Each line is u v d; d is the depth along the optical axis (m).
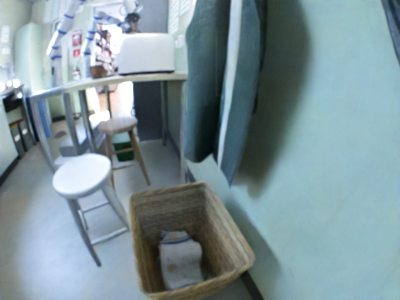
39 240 0.579
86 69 1.299
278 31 0.266
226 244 0.479
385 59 0.067
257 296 0.431
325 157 0.233
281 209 0.359
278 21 0.253
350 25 0.103
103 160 0.578
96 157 0.595
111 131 0.851
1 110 0.845
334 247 0.192
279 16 0.243
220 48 0.358
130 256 0.652
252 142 0.457
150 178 1.194
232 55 0.266
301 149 0.290
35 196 0.867
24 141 1.379
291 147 0.318
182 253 0.524
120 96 4.208
